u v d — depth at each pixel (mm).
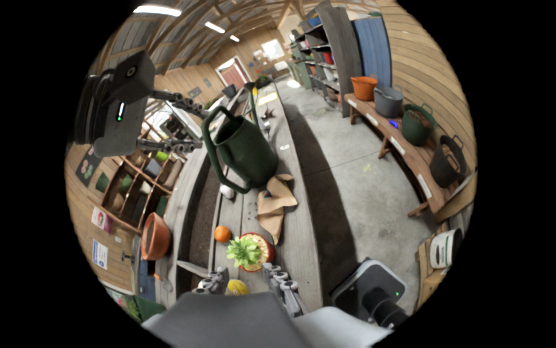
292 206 366
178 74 2532
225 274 99
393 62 501
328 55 1175
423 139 410
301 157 1636
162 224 462
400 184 801
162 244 388
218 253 354
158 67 1571
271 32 3438
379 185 939
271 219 345
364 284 387
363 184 1042
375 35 439
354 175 1148
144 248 368
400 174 848
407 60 307
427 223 395
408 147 550
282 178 410
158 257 344
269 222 338
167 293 251
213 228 422
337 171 1276
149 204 1420
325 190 1215
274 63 4776
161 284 294
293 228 321
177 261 372
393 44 323
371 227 771
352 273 556
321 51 1429
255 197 448
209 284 66
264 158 411
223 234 353
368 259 561
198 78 3541
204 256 433
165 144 122
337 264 726
